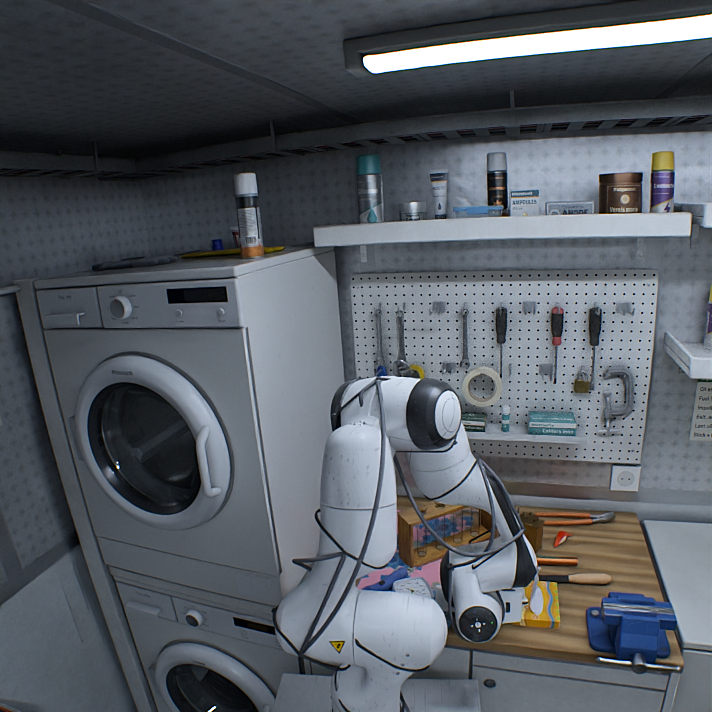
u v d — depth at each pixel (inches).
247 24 23.94
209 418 42.99
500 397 58.76
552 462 59.84
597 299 52.35
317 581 27.59
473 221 46.25
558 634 41.96
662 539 52.84
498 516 34.53
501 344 56.01
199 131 51.93
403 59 27.04
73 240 56.50
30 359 50.12
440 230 47.43
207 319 41.29
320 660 27.44
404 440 29.04
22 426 50.47
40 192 51.65
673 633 40.11
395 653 26.07
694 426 53.16
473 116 44.65
